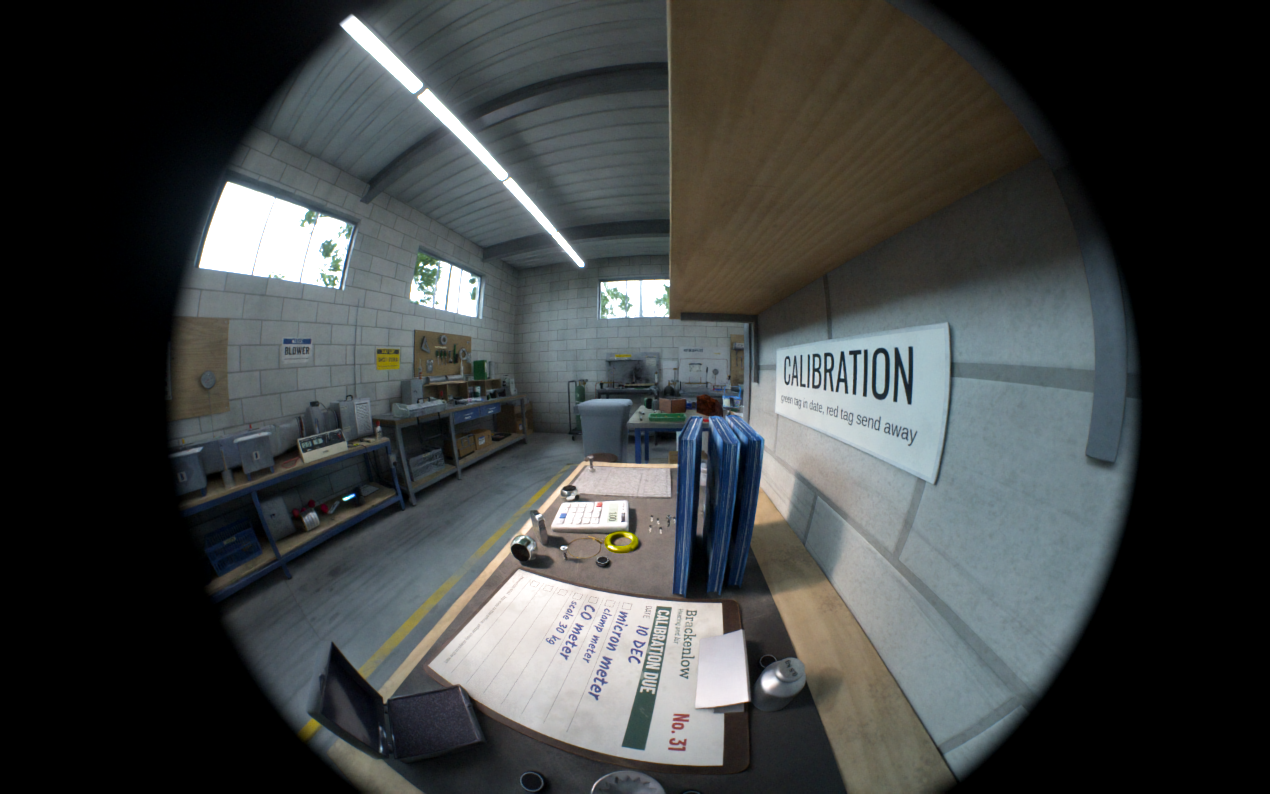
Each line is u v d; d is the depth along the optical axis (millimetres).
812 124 75
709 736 88
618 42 548
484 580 272
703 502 506
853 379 272
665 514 511
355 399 1343
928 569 113
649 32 474
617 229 3324
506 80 677
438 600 837
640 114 1304
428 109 598
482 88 666
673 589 284
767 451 607
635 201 2782
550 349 4839
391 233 1552
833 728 61
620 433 2538
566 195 2478
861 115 52
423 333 2461
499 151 1463
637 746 81
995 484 68
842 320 295
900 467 181
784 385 496
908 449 172
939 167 51
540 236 3382
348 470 1321
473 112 856
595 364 4827
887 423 207
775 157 115
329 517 814
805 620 210
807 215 179
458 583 1025
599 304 4782
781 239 237
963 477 103
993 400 78
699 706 121
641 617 245
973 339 95
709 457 386
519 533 411
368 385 1662
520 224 2960
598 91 890
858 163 91
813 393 379
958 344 112
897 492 186
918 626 92
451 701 73
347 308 1252
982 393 89
